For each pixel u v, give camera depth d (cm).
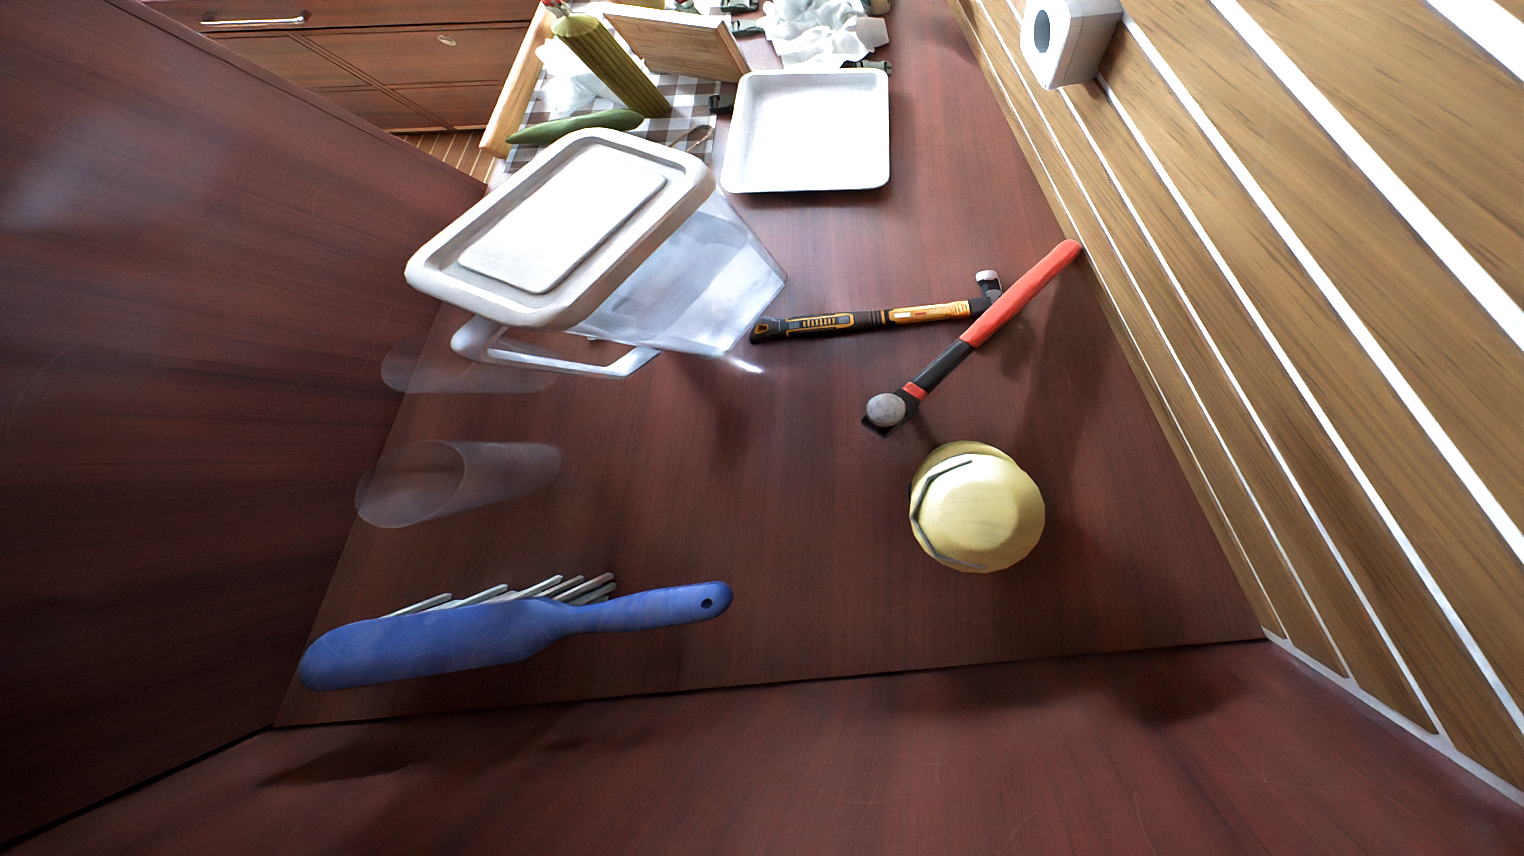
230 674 33.5
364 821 25.6
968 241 54.1
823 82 63.8
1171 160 31.7
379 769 29.8
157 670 30.5
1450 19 15.8
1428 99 16.8
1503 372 17.0
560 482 42.5
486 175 153.7
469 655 30.5
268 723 35.1
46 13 28.9
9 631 25.9
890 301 50.7
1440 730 24.7
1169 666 35.3
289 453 37.7
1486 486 18.7
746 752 29.0
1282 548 33.1
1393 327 20.4
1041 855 20.8
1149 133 33.2
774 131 60.8
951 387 46.6
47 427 27.6
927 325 49.5
